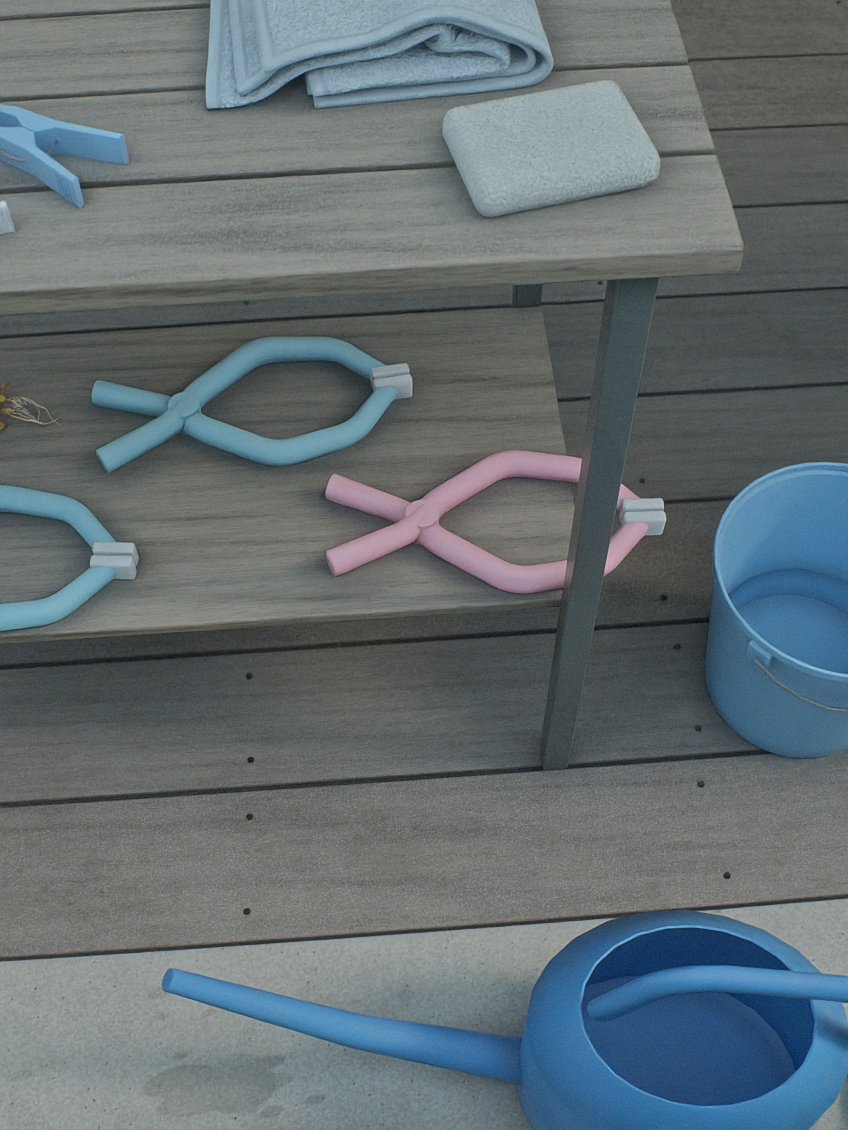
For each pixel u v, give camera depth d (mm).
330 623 1444
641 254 764
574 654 1164
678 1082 1187
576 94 802
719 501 1529
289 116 829
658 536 1503
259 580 1150
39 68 857
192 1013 1227
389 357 1286
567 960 1063
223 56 844
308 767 1353
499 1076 1135
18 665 1423
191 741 1369
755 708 1296
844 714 1249
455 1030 1132
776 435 1580
